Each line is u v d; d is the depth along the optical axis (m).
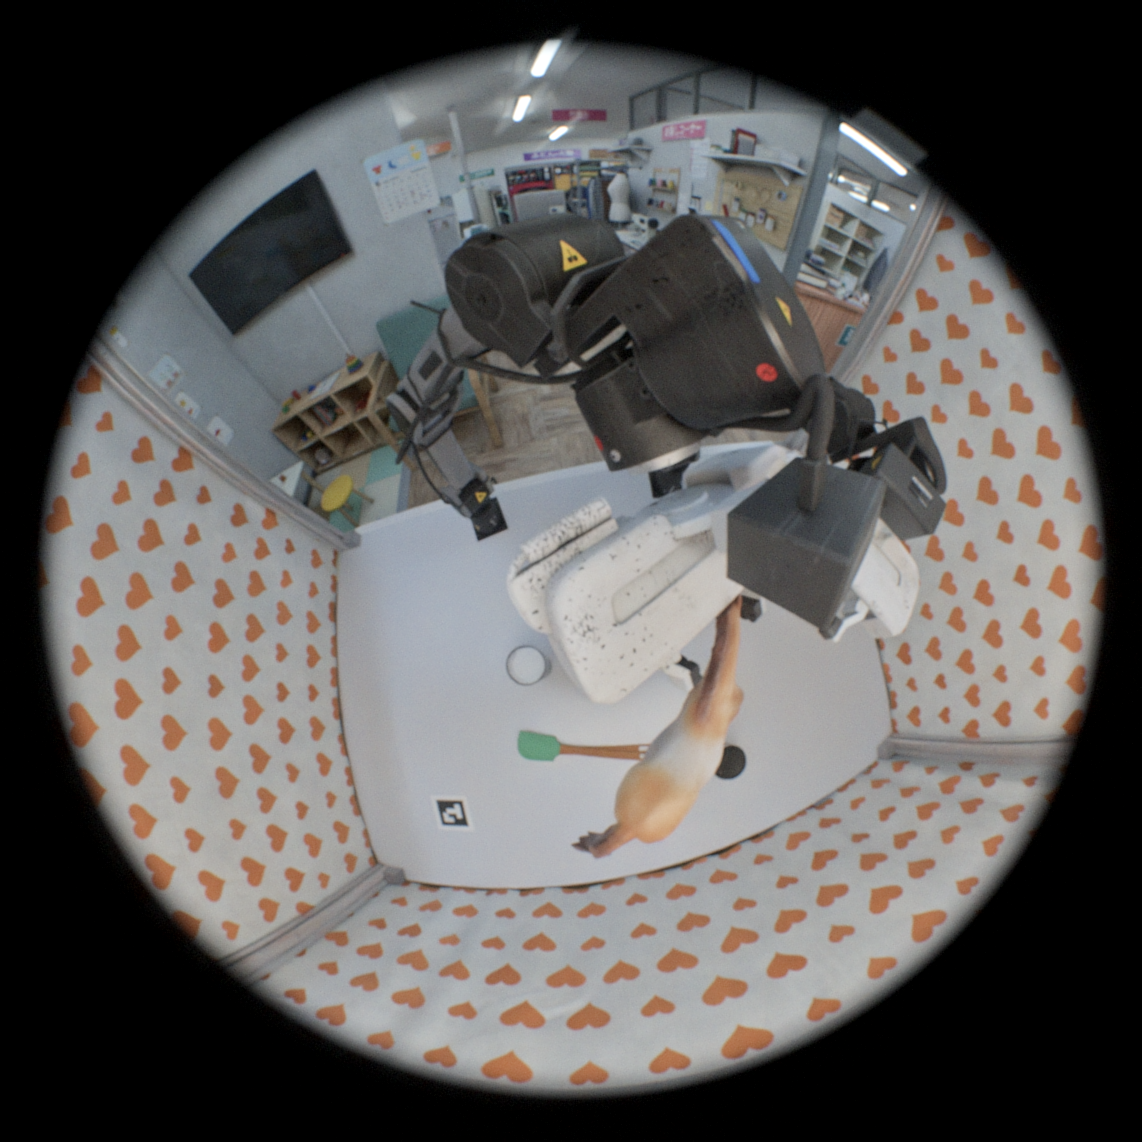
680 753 0.159
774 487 0.096
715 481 0.165
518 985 0.146
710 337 0.065
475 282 0.084
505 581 0.647
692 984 0.116
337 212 0.473
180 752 0.141
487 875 0.421
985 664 0.200
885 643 0.499
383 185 0.450
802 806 0.419
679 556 0.143
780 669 0.538
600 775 0.500
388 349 1.281
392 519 0.731
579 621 0.123
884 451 0.131
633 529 0.130
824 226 1.278
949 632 0.304
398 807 0.479
